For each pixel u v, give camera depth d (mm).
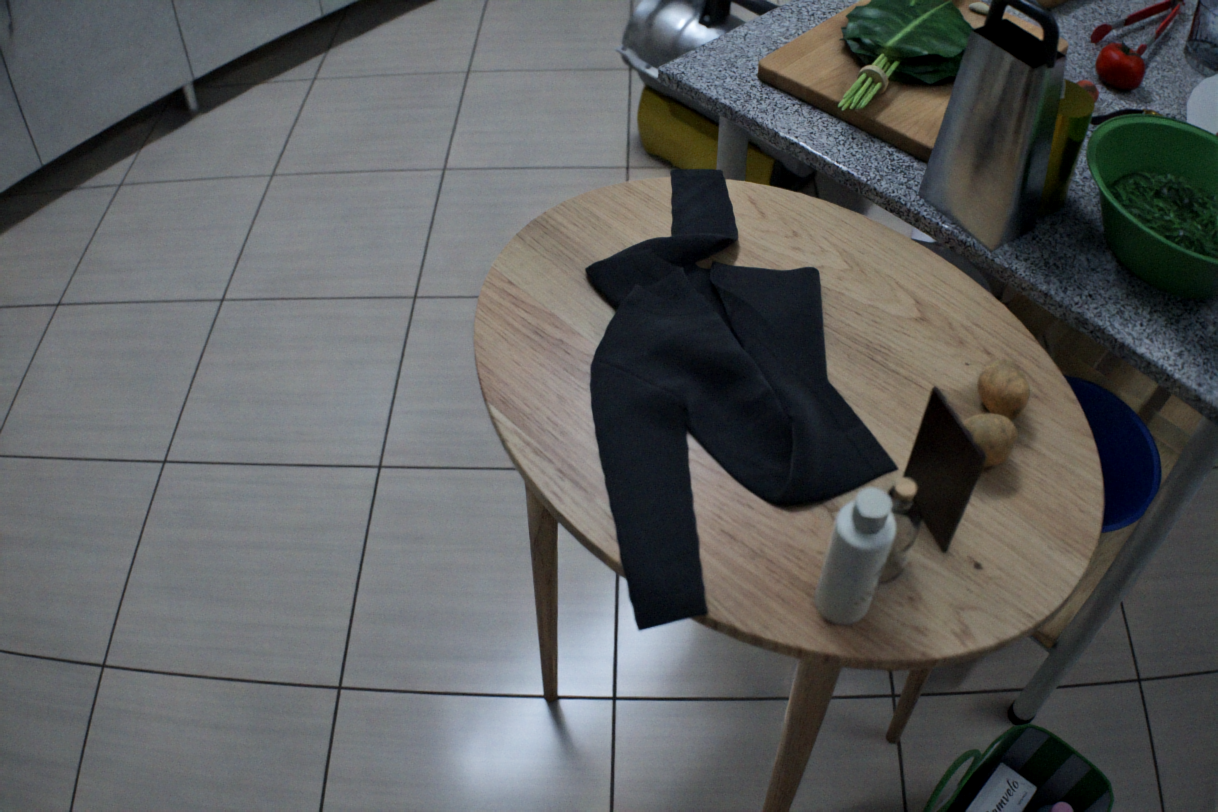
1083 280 940
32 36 1982
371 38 2730
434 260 2121
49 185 2365
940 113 1080
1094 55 1221
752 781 1411
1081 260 959
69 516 1711
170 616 1585
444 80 2569
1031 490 809
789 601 750
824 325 931
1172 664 1492
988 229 955
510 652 1551
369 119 2465
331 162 2355
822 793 1395
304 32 2775
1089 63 1206
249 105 2537
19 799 1353
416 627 1579
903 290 959
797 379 877
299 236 2184
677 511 801
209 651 1546
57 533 1687
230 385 1909
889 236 1009
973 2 1255
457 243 2154
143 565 1648
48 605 1590
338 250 2150
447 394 1885
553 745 1453
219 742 1445
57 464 1788
